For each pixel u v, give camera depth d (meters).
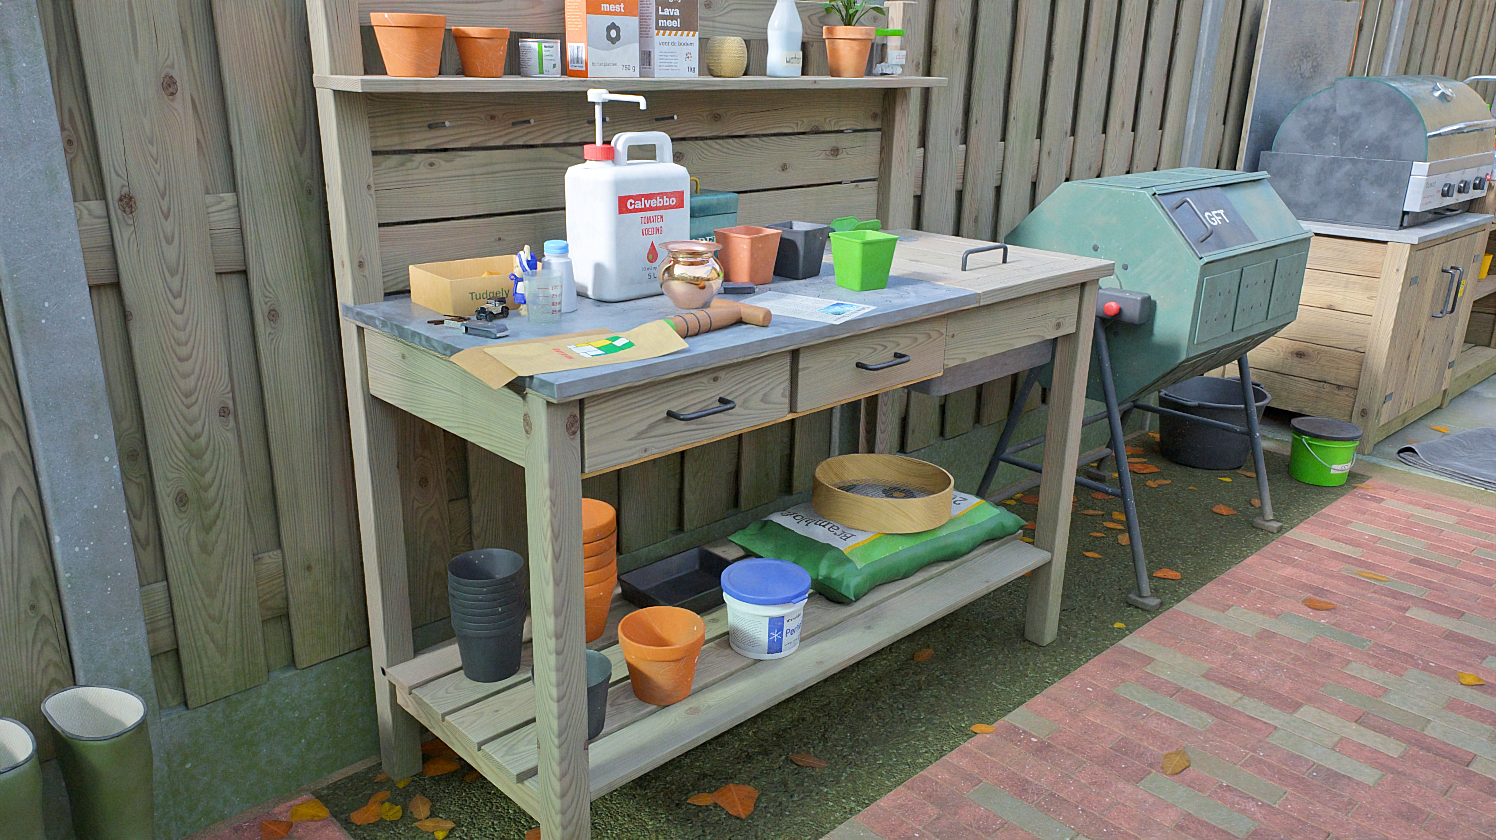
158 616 1.847
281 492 1.921
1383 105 3.769
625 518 2.485
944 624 2.723
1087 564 3.063
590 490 2.395
